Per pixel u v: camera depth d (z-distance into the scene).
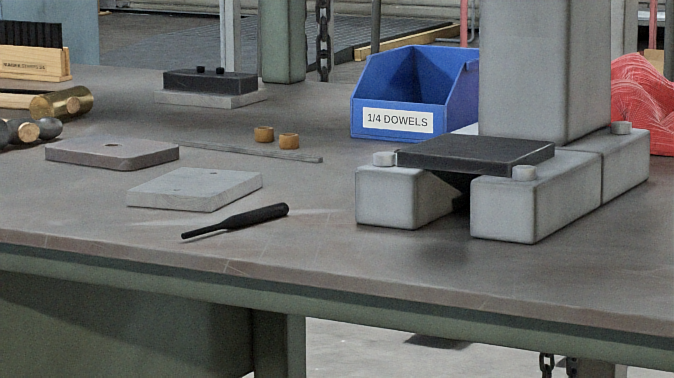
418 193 1.259
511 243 1.224
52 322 1.699
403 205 1.261
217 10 10.700
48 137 1.637
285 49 1.975
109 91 1.947
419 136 1.607
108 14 10.994
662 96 1.653
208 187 1.363
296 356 2.049
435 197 1.286
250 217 1.283
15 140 1.603
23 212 1.336
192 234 1.238
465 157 1.249
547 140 1.356
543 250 1.203
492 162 1.238
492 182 1.222
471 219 1.235
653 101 1.646
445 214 1.307
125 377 1.821
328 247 1.217
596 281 1.120
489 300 1.094
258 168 1.500
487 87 1.373
